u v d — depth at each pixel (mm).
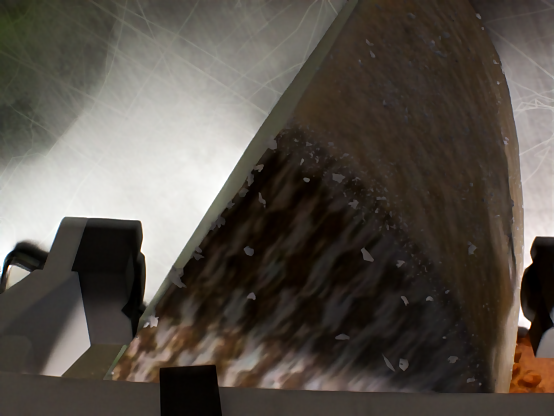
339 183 117
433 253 122
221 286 133
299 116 116
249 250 127
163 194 279
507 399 105
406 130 132
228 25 240
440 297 123
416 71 146
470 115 157
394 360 132
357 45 138
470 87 166
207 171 269
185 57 249
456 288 124
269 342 137
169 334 141
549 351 145
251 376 143
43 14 254
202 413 99
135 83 259
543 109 227
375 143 124
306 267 127
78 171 284
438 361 130
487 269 138
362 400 104
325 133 117
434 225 125
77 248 140
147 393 104
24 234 308
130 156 275
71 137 277
